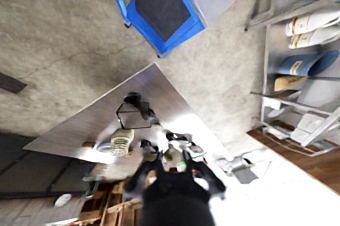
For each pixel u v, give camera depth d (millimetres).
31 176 1011
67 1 607
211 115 1711
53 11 621
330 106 935
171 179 130
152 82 295
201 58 1010
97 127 372
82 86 959
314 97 1391
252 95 1571
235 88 1392
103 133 401
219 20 826
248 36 958
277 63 1015
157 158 183
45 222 903
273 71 1077
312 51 1003
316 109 921
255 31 941
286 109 1723
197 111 1562
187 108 402
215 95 1405
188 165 158
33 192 942
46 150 400
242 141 2893
